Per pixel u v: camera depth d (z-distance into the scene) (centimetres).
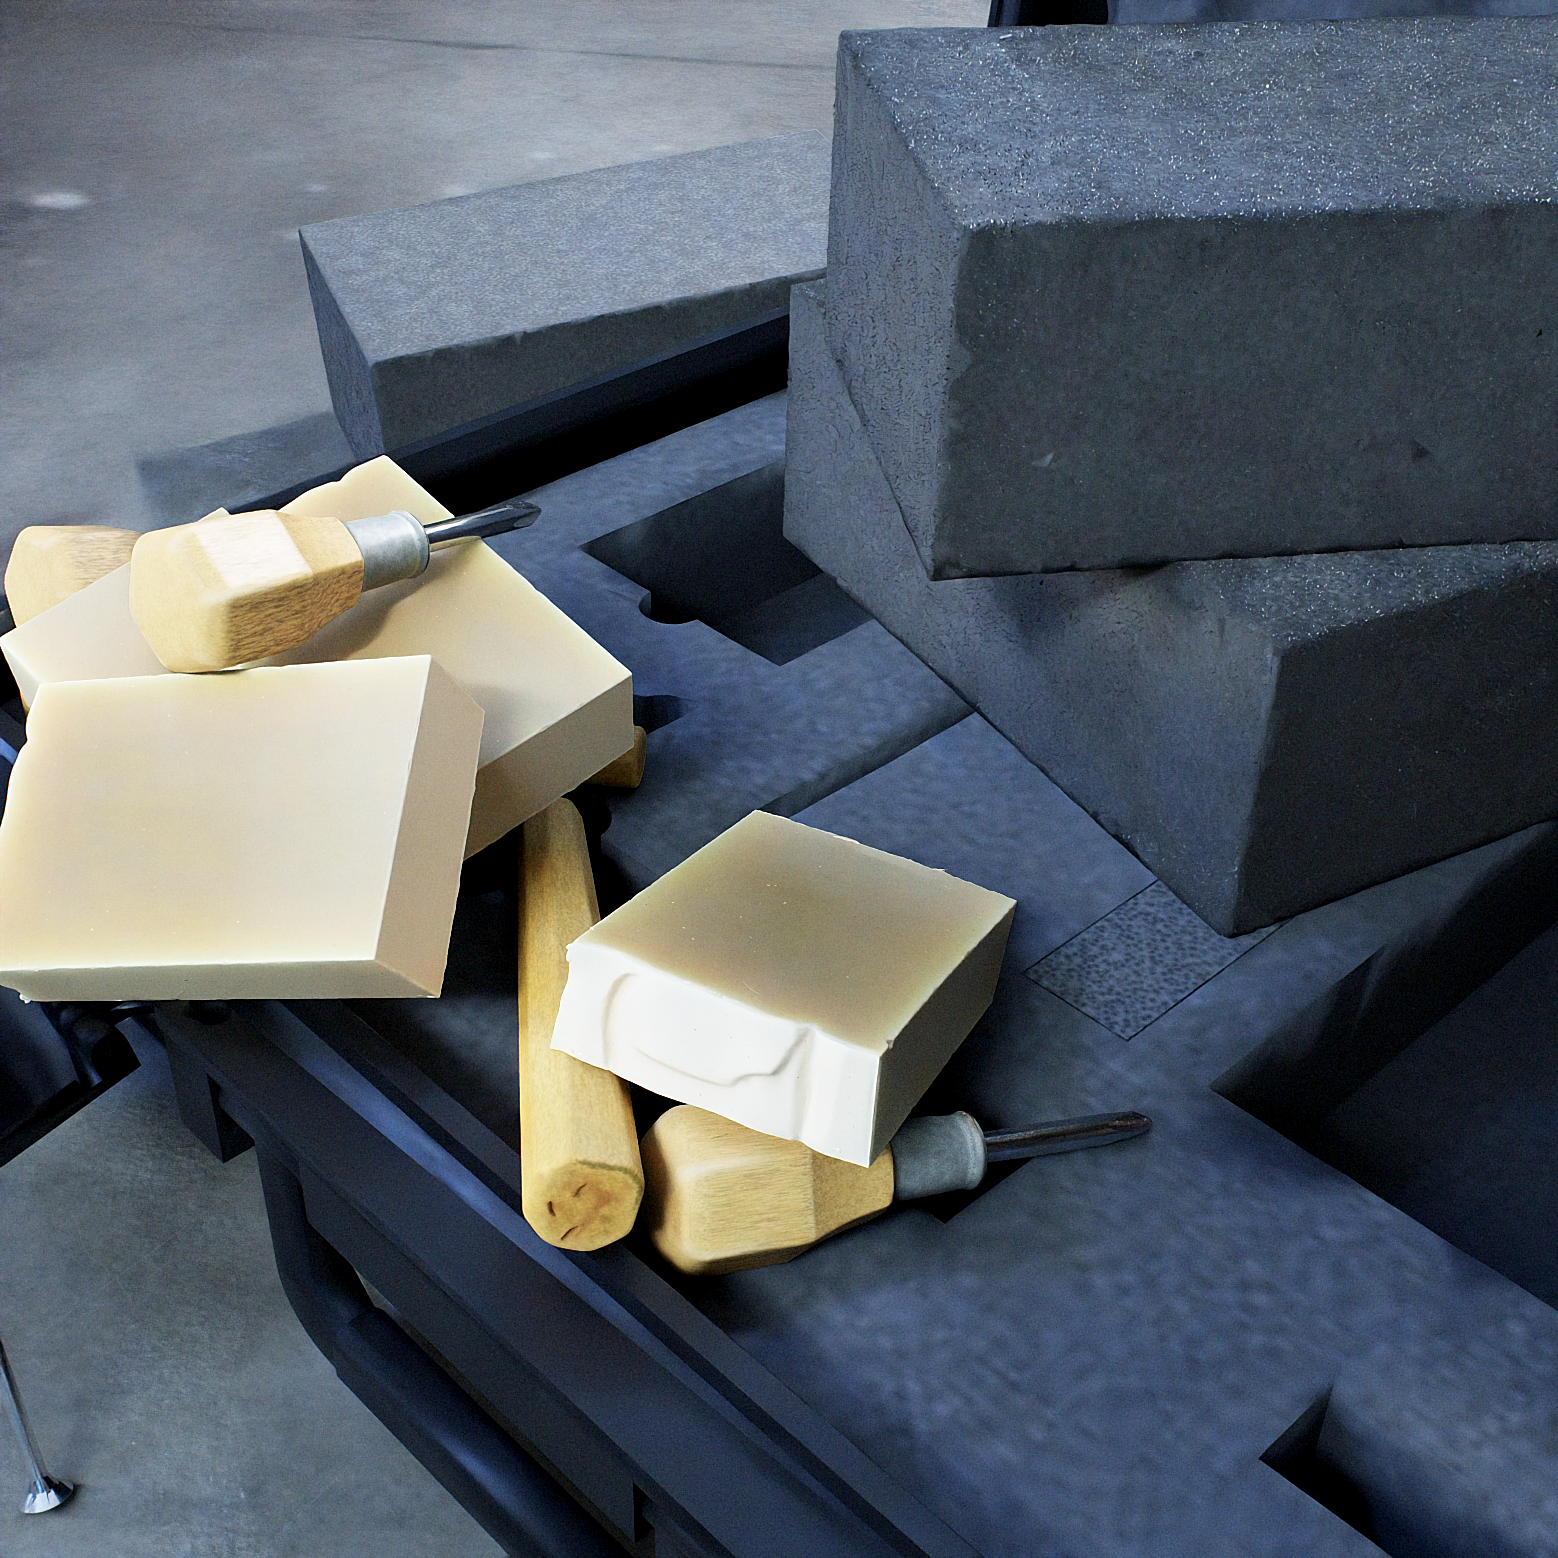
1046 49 47.4
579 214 75.2
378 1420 43.1
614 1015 36.6
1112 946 45.5
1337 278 40.5
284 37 117.6
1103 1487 34.4
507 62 114.9
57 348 84.1
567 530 59.7
